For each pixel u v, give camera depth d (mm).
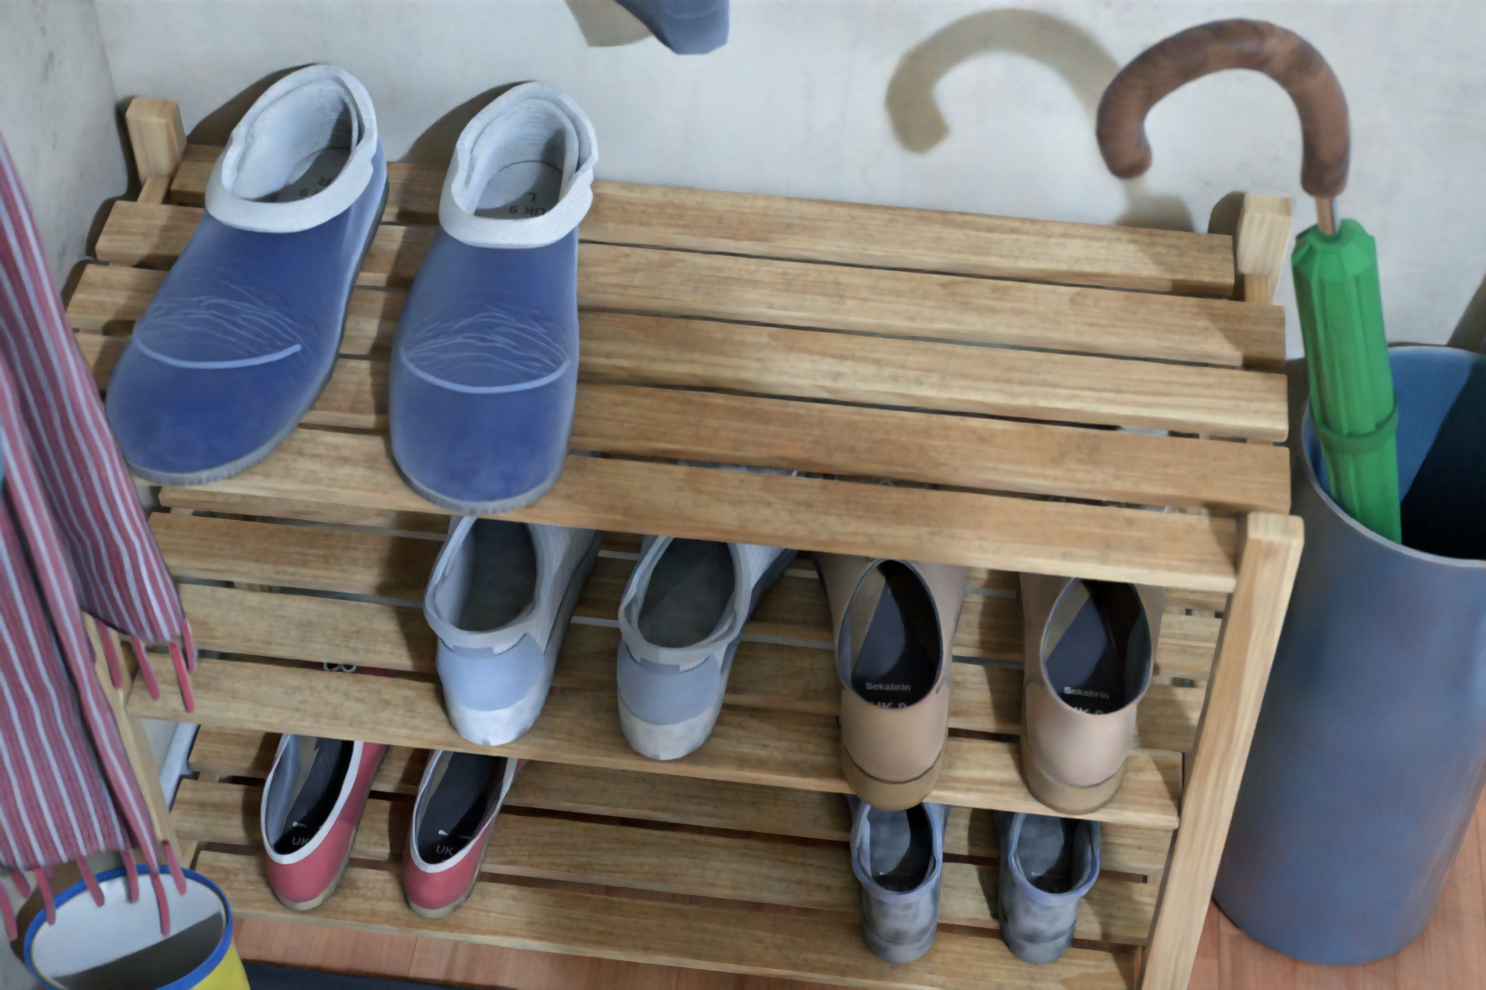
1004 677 1572
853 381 1432
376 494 1372
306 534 1650
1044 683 1469
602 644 1588
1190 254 1507
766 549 1557
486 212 1508
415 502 1372
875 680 1534
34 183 1455
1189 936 1592
